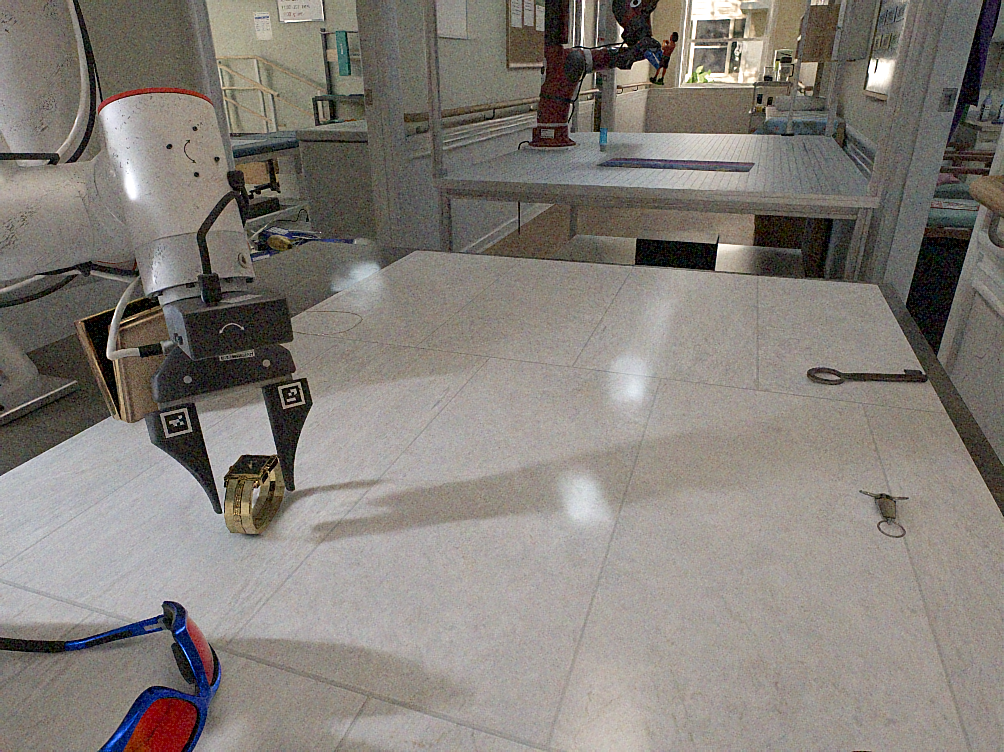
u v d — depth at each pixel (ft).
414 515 1.792
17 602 1.517
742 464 1.996
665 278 3.762
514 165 7.977
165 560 1.641
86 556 1.659
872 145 8.652
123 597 1.527
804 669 1.316
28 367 2.428
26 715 1.248
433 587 1.541
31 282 2.170
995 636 1.385
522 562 1.614
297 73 25.242
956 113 7.819
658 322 3.116
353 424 2.259
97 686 1.305
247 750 1.177
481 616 1.457
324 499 1.865
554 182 6.739
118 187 1.577
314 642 1.398
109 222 1.709
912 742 1.172
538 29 16.341
